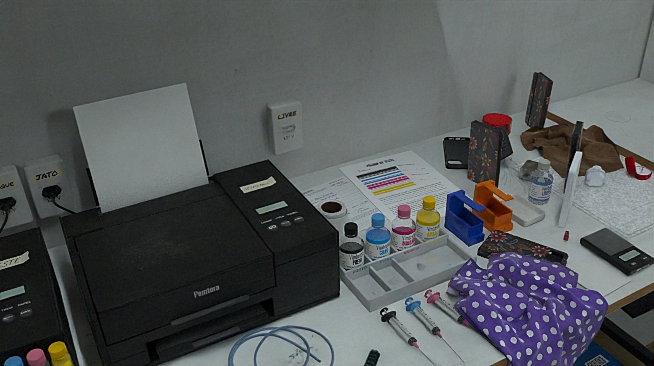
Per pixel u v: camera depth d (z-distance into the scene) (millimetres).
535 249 1201
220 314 1003
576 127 1350
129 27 1158
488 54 1629
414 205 1378
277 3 1280
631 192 1395
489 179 1412
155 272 965
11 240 1050
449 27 1525
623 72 1944
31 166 1155
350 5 1364
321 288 1088
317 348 1019
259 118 1385
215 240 1034
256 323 1043
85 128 1102
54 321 875
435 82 1584
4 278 961
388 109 1550
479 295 1041
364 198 1411
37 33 1085
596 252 1201
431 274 1127
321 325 1065
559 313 1051
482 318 1025
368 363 975
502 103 1739
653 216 1310
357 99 1490
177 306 954
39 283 949
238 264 977
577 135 1319
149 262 988
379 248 1167
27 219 1195
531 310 1031
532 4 1623
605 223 1294
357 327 1059
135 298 914
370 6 1390
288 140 1407
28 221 1198
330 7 1343
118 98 1119
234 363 996
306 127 1456
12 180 1147
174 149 1179
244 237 1039
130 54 1182
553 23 1693
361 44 1425
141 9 1154
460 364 979
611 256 1175
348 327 1059
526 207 1351
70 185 1243
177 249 1015
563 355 1071
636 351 1751
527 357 1003
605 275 1146
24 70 1102
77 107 1090
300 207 1113
